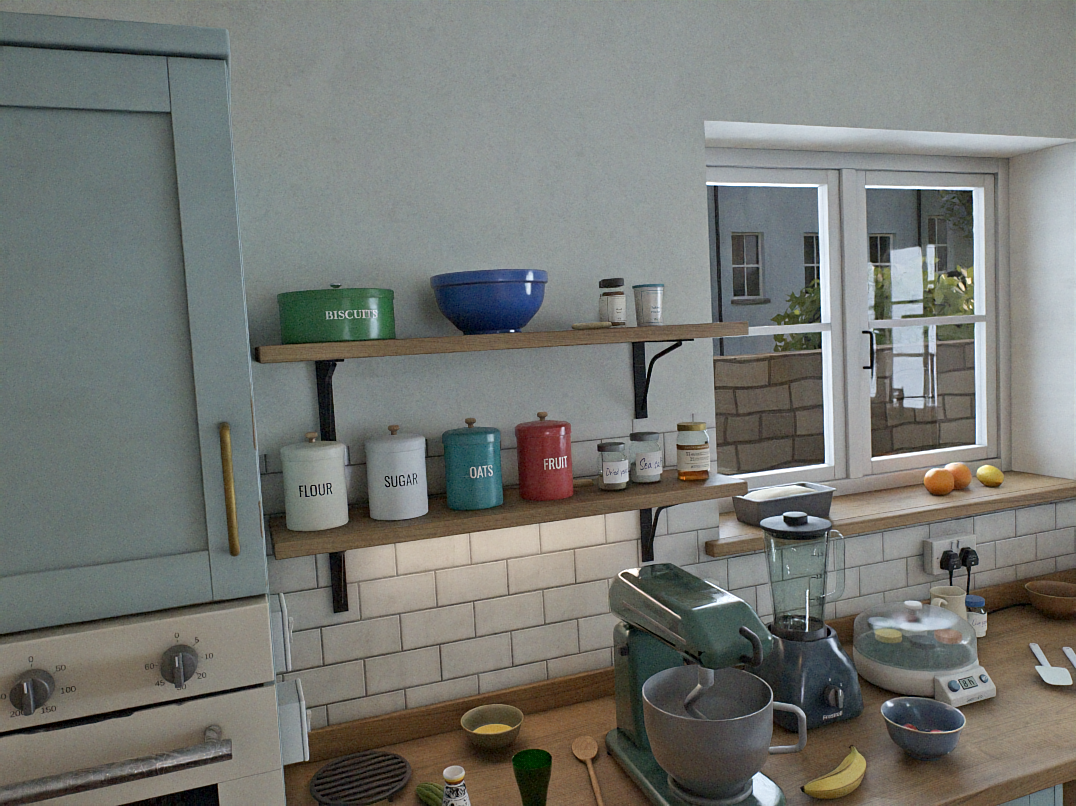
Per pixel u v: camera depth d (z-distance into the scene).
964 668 1.684
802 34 1.893
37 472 0.873
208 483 0.928
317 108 1.521
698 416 1.848
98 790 0.881
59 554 0.885
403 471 1.443
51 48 0.857
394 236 1.584
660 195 1.784
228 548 0.939
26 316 0.862
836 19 1.925
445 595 1.659
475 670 1.690
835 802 1.346
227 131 0.916
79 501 0.889
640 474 1.655
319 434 1.553
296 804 1.425
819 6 1.906
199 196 0.909
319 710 1.581
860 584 2.040
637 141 1.758
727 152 2.098
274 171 1.500
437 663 1.660
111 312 0.890
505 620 1.708
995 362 2.484
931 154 2.332
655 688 1.419
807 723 1.570
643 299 1.650
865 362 2.307
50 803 0.866
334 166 1.537
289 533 1.389
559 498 1.553
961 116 2.076
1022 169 2.407
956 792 1.356
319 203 1.531
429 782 1.414
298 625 1.558
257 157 1.489
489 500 1.504
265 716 0.939
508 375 1.682
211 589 0.935
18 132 0.851
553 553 1.739
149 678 0.894
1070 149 2.268
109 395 0.894
